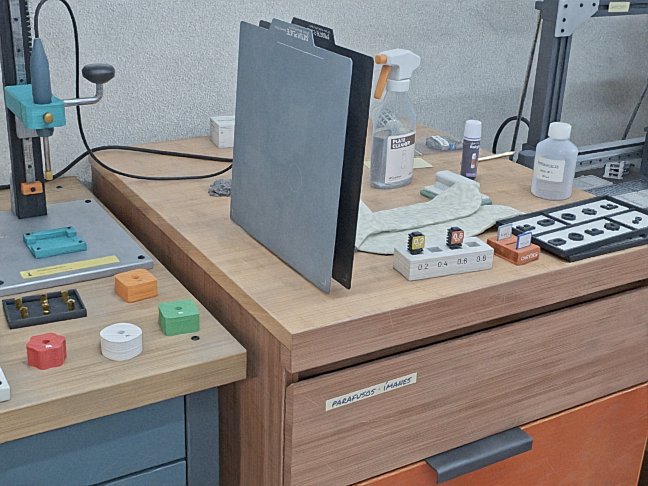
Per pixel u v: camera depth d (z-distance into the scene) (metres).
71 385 0.884
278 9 1.568
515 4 1.839
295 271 1.037
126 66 1.463
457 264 1.042
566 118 2.033
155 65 1.488
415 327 0.983
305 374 0.990
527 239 1.086
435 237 1.133
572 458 1.235
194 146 1.486
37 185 1.236
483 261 1.056
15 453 0.898
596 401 1.217
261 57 1.044
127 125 1.500
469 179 1.270
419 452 1.065
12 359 0.926
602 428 1.247
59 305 1.036
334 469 1.001
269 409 0.988
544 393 1.150
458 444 1.097
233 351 0.959
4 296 1.059
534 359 1.115
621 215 1.226
